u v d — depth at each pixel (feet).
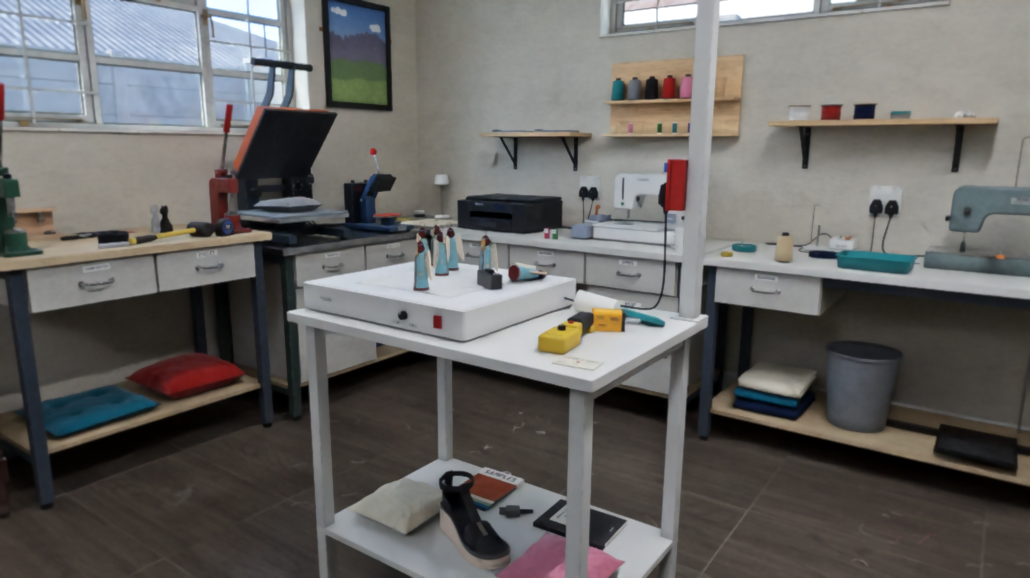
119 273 7.838
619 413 10.435
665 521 5.785
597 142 11.760
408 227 11.482
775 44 9.870
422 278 5.241
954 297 7.502
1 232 7.307
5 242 7.199
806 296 8.349
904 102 9.070
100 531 7.142
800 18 9.607
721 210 10.713
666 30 10.713
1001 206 7.870
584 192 11.932
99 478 8.275
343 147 12.572
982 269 7.942
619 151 11.550
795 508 7.713
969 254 8.015
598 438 9.530
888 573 6.540
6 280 7.046
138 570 6.494
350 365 10.808
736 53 10.201
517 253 10.752
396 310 5.014
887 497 7.974
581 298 5.387
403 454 8.988
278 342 10.219
